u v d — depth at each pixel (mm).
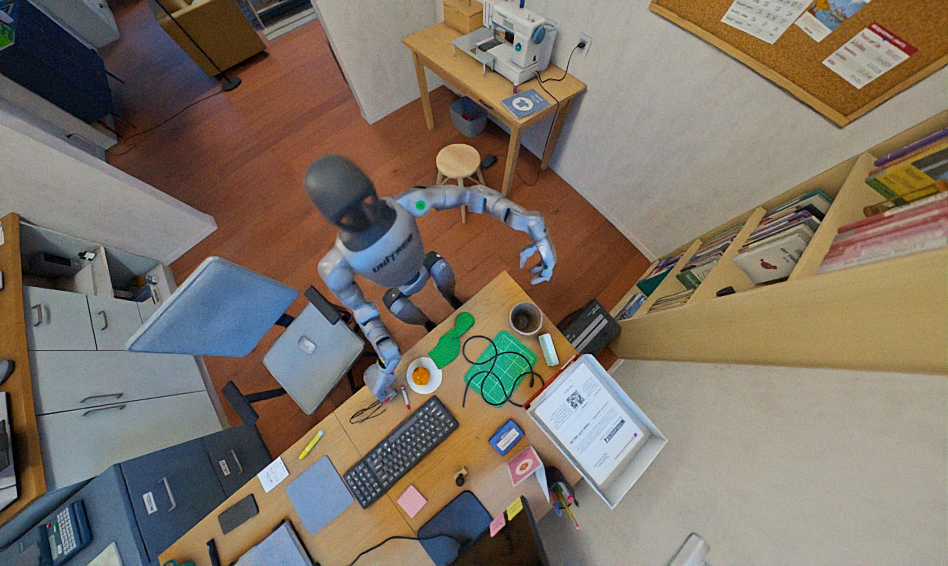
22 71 1546
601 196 1729
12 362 743
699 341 840
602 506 709
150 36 2863
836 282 418
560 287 1662
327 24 1362
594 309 1193
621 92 1139
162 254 1658
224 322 830
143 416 1009
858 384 449
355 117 2174
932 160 477
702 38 779
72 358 905
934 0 429
